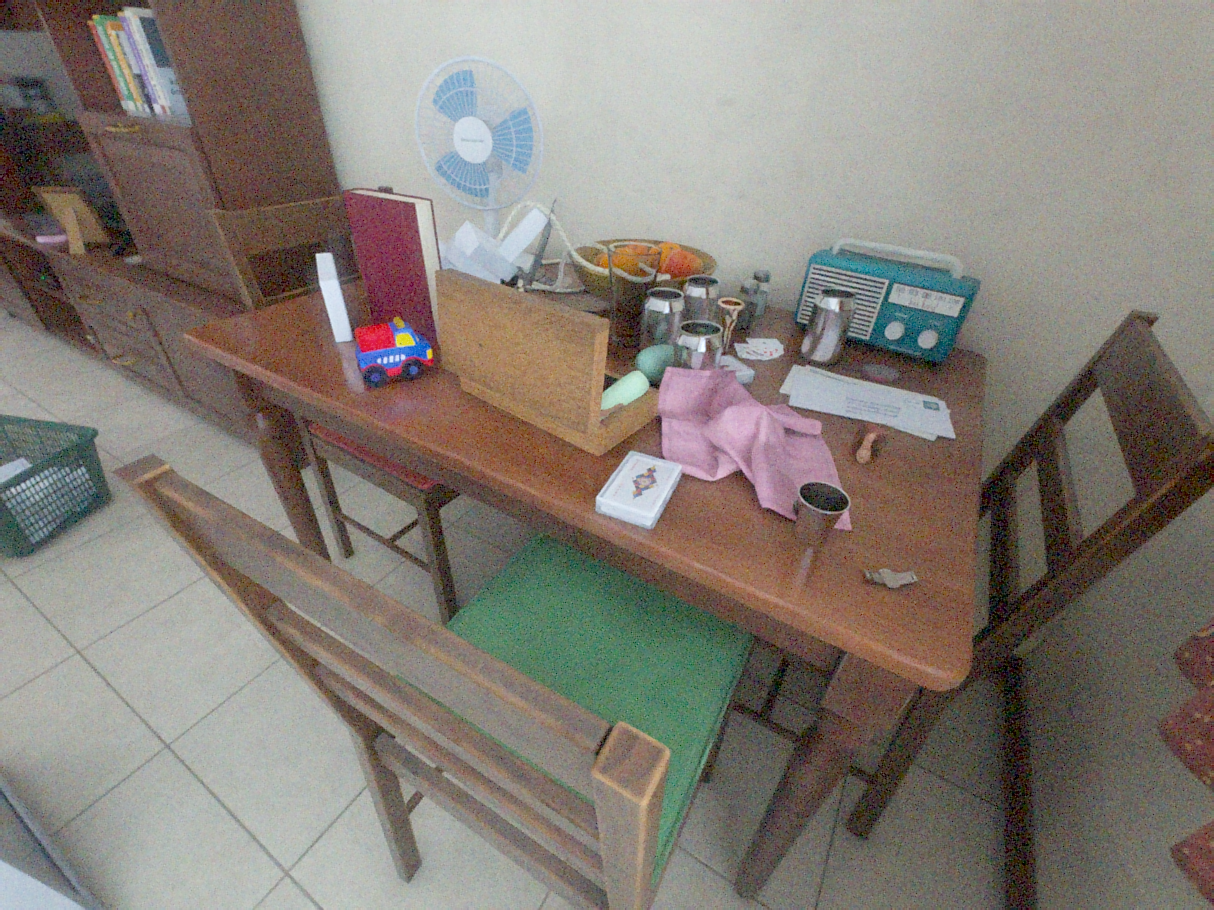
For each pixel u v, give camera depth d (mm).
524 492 599
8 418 1588
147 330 1787
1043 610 601
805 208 1019
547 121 1204
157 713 1128
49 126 1808
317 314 983
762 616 561
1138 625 884
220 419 1839
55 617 1308
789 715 1181
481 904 891
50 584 1388
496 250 965
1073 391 801
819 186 989
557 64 1130
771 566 514
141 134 1373
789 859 961
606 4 1025
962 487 630
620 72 1072
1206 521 820
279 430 1034
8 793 947
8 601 1340
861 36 856
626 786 215
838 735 563
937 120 858
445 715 405
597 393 591
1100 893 739
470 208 1438
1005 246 891
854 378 856
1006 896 925
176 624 1306
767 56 933
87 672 1196
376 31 1321
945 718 1190
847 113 914
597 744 234
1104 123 766
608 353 896
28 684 1168
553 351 586
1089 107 766
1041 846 909
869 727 528
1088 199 812
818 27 879
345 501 1699
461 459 637
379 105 1429
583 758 243
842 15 856
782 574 506
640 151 1128
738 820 1008
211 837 952
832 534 555
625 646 772
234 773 1039
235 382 926
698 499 592
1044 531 665
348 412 721
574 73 1120
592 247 1108
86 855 924
